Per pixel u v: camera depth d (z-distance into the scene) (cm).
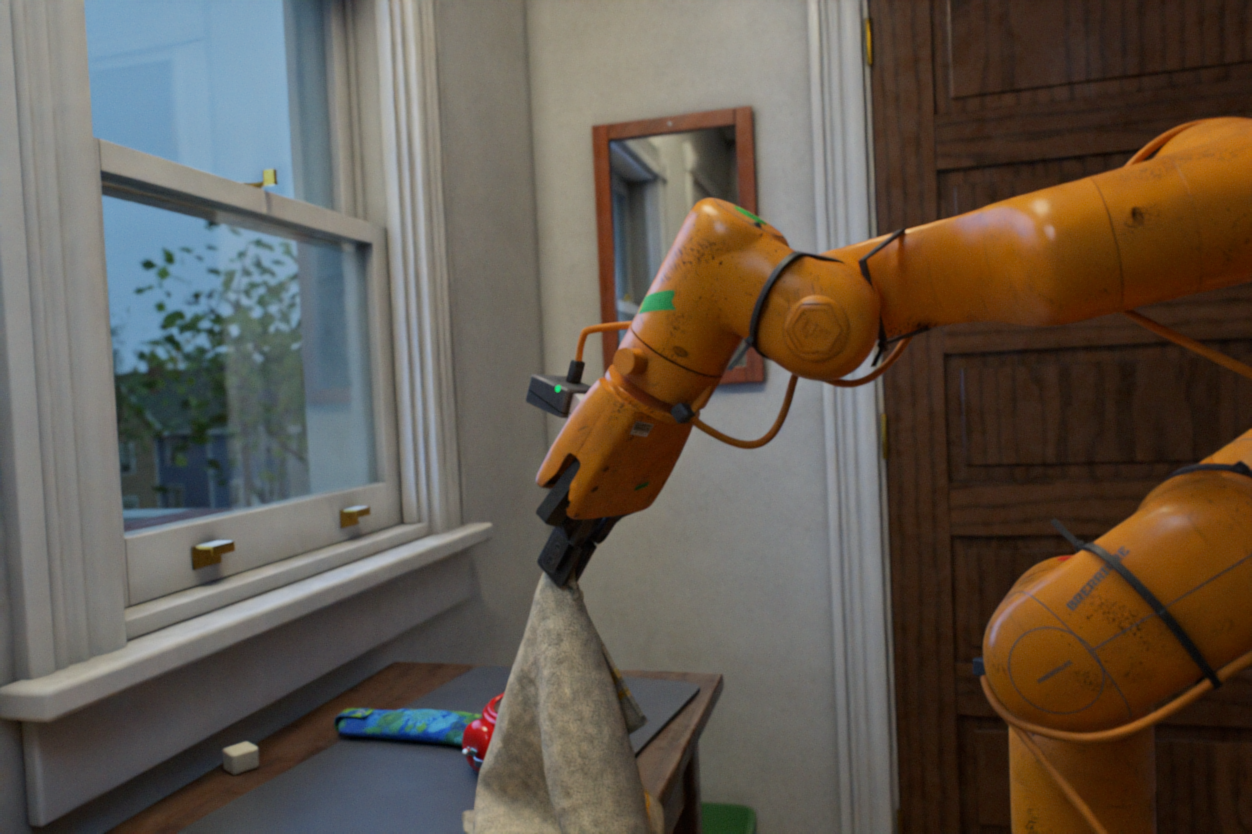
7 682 74.3
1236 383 164.3
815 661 185.8
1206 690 51.7
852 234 178.9
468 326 161.9
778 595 187.3
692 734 95.8
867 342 55.9
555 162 196.0
